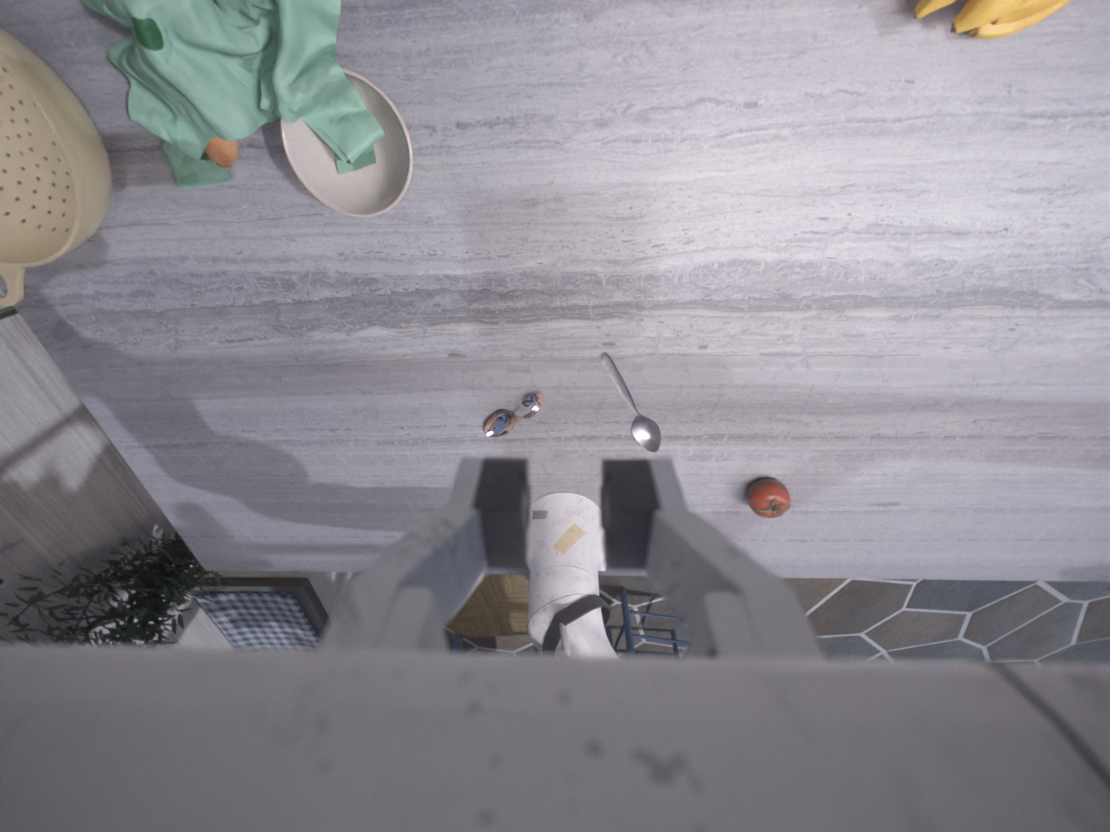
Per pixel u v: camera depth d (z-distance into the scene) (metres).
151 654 0.051
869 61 0.434
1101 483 0.725
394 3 0.420
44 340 0.634
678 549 0.075
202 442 0.732
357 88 0.430
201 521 0.843
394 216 0.527
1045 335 0.586
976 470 0.717
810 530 0.807
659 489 0.084
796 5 0.413
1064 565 0.841
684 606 0.079
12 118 0.473
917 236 0.522
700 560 0.070
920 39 0.423
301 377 0.656
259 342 0.626
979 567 0.851
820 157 0.480
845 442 0.694
